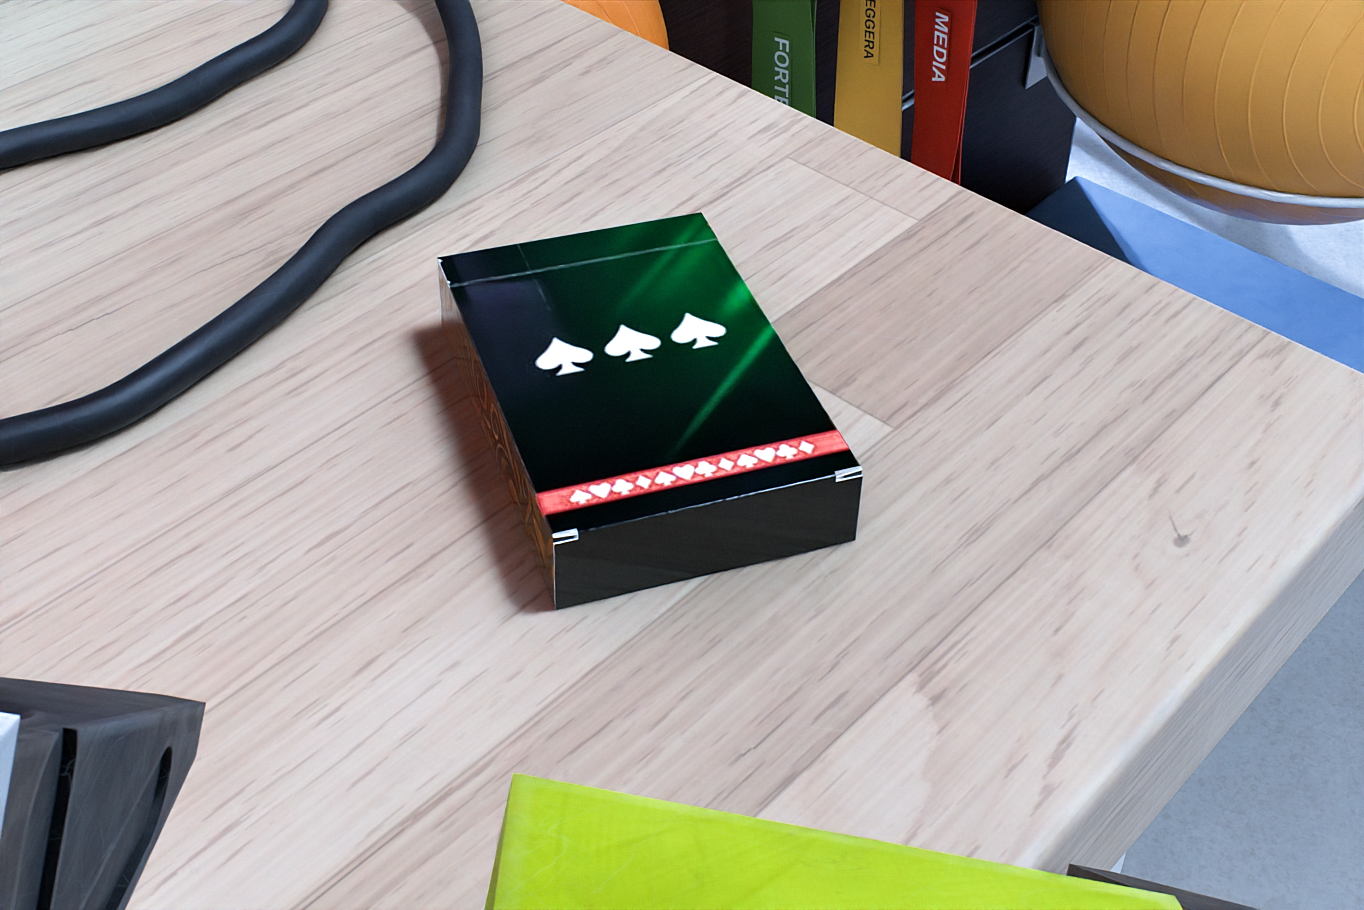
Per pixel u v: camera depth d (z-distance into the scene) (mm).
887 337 410
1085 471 377
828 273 429
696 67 504
